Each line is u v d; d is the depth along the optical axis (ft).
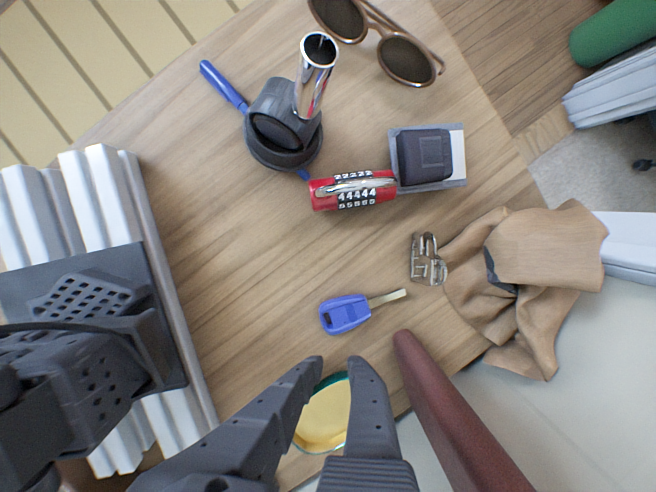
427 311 0.900
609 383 0.675
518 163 0.854
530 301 0.822
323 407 0.906
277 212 0.807
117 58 2.926
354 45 0.757
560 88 3.468
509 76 3.384
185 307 0.823
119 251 0.637
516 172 0.858
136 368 0.476
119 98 2.984
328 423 0.917
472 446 0.438
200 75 0.732
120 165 0.667
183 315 0.826
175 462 0.190
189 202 0.779
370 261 0.856
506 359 0.863
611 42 2.922
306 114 0.540
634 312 0.777
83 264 0.633
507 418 0.778
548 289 0.835
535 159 3.571
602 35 2.945
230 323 0.844
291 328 0.864
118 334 0.438
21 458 0.278
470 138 0.828
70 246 0.716
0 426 0.266
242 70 0.740
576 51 3.311
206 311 0.831
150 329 0.522
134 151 0.744
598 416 0.633
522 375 0.859
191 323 0.832
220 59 0.730
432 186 0.764
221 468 0.184
